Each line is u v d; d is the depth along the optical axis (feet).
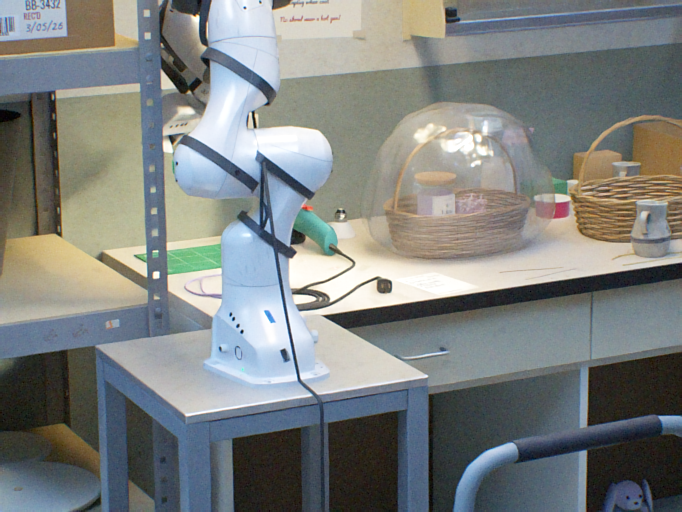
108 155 13.109
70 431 13.163
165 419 10.122
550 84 14.553
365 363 10.622
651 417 8.455
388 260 12.888
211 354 10.628
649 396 15.563
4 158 11.626
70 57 10.791
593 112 14.779
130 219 13.281
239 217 10.469
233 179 10.247
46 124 12.835
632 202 13.144
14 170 11.790
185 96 12.448
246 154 10.243
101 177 13.121
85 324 11.177
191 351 10.871
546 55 14.482
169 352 10.857
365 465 14.514
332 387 10.225
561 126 14.678
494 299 12.178
